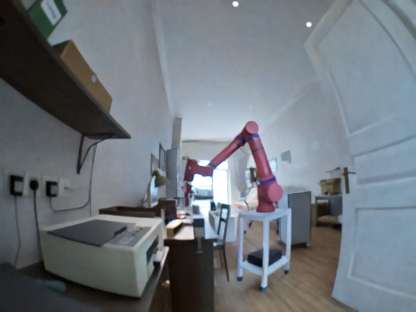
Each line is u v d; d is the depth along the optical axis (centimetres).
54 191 44.9
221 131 727.1
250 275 142.3
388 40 37.8
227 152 154.9
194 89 407.0
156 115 278.6
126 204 133.4
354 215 75.4
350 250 70.5
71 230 35.9
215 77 359.5
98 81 45.4
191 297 71.1
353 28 60.9
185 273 75.1
